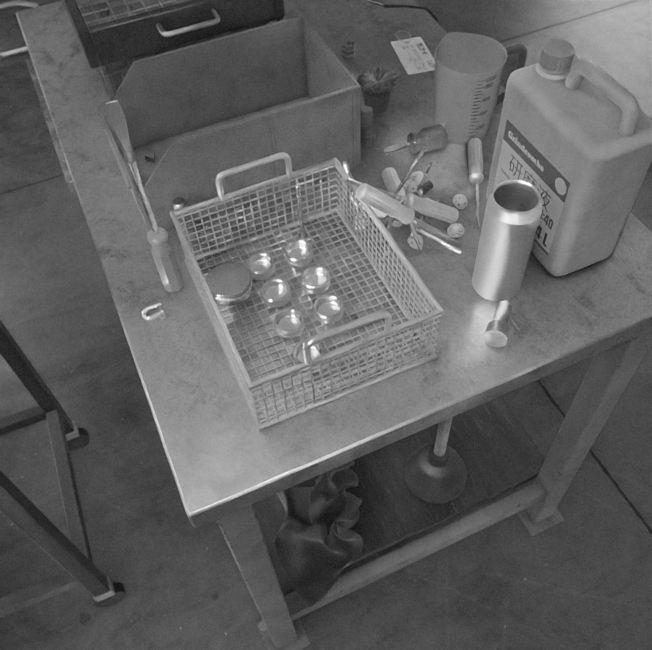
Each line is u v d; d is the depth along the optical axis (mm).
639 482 1685
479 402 891
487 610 1523
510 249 856
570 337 910
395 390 871
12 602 1366
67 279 2132
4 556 1629
